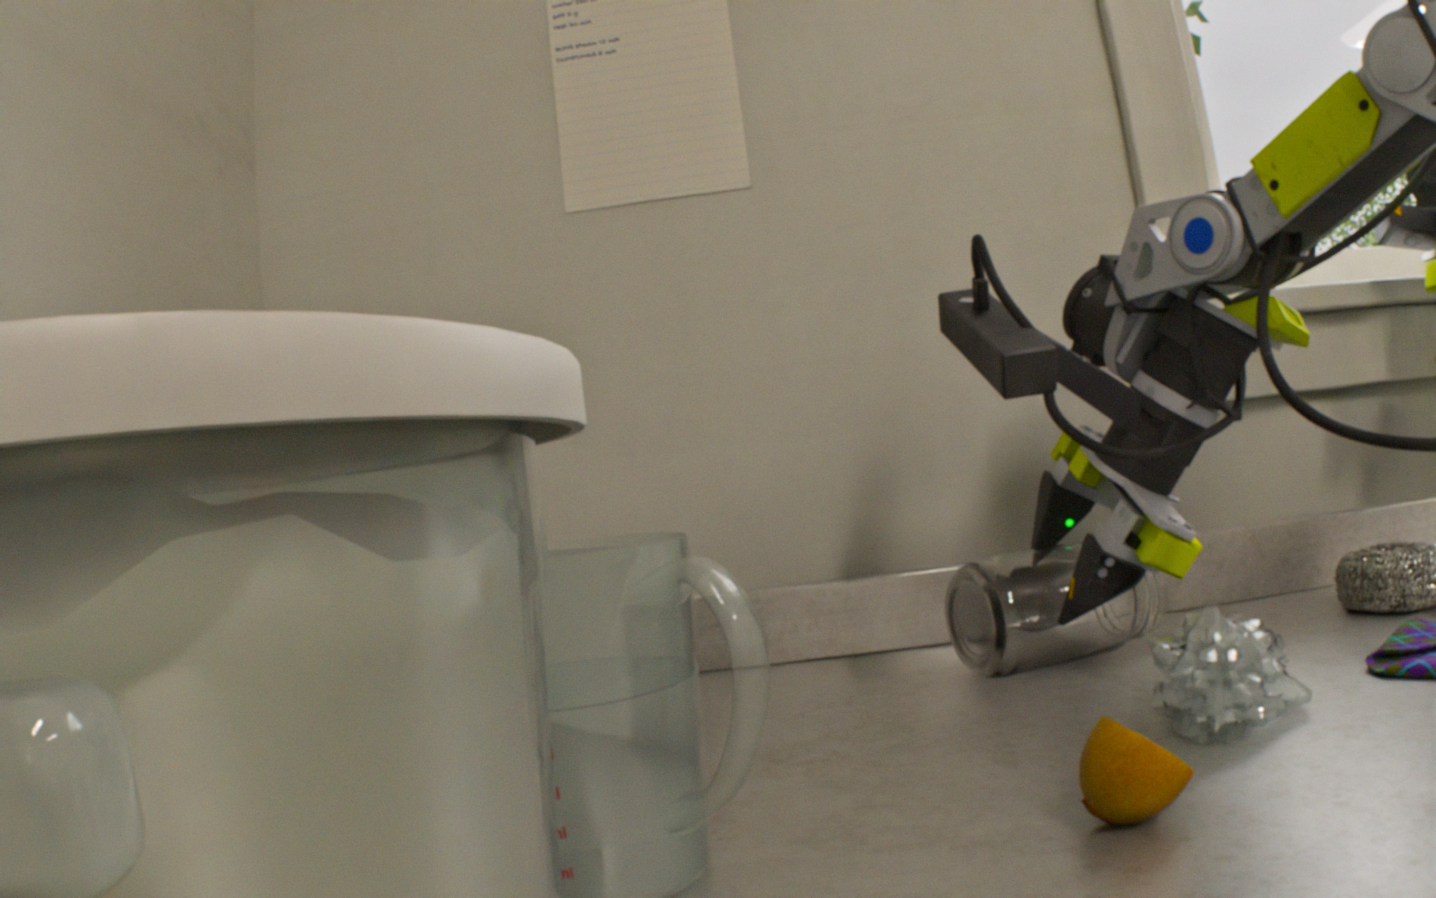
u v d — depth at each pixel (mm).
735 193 767
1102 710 505
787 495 767
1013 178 755
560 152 773
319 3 785
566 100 772
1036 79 753
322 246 786
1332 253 555
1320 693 460
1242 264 496
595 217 773
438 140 780
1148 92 732
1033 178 754
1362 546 725
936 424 760
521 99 776
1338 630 582
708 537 771
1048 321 755
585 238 774
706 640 755
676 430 771
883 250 761
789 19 763
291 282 788
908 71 758
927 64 757
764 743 536
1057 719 503
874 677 666
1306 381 729
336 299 786
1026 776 422
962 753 470
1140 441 561
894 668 686
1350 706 429
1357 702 432
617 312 773
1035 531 658
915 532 762
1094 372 547
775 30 764
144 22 614
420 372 111
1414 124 402
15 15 471
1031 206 754
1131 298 554
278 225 788
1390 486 739
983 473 759
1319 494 743
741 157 765
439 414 113
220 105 729
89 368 83
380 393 105
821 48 762
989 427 758
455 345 116
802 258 765
